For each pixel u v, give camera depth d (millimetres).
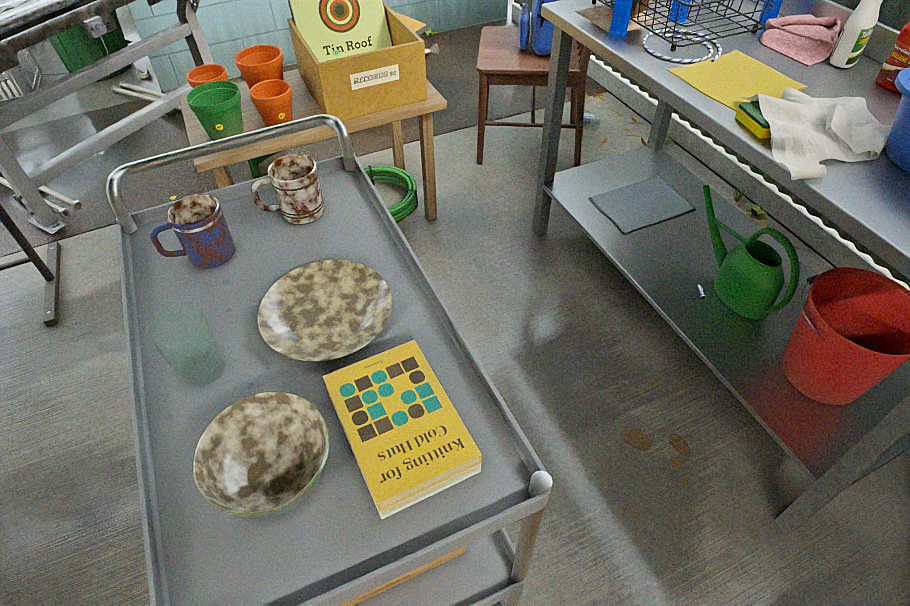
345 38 1954
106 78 3235
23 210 2425
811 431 1361
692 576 1378
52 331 1954
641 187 2004
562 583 1377
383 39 2003
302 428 700
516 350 1859
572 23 1527
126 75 3267
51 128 2889
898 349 1337
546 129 1895
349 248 951
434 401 697
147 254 953
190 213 920
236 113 1723
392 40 2017
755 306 1563
